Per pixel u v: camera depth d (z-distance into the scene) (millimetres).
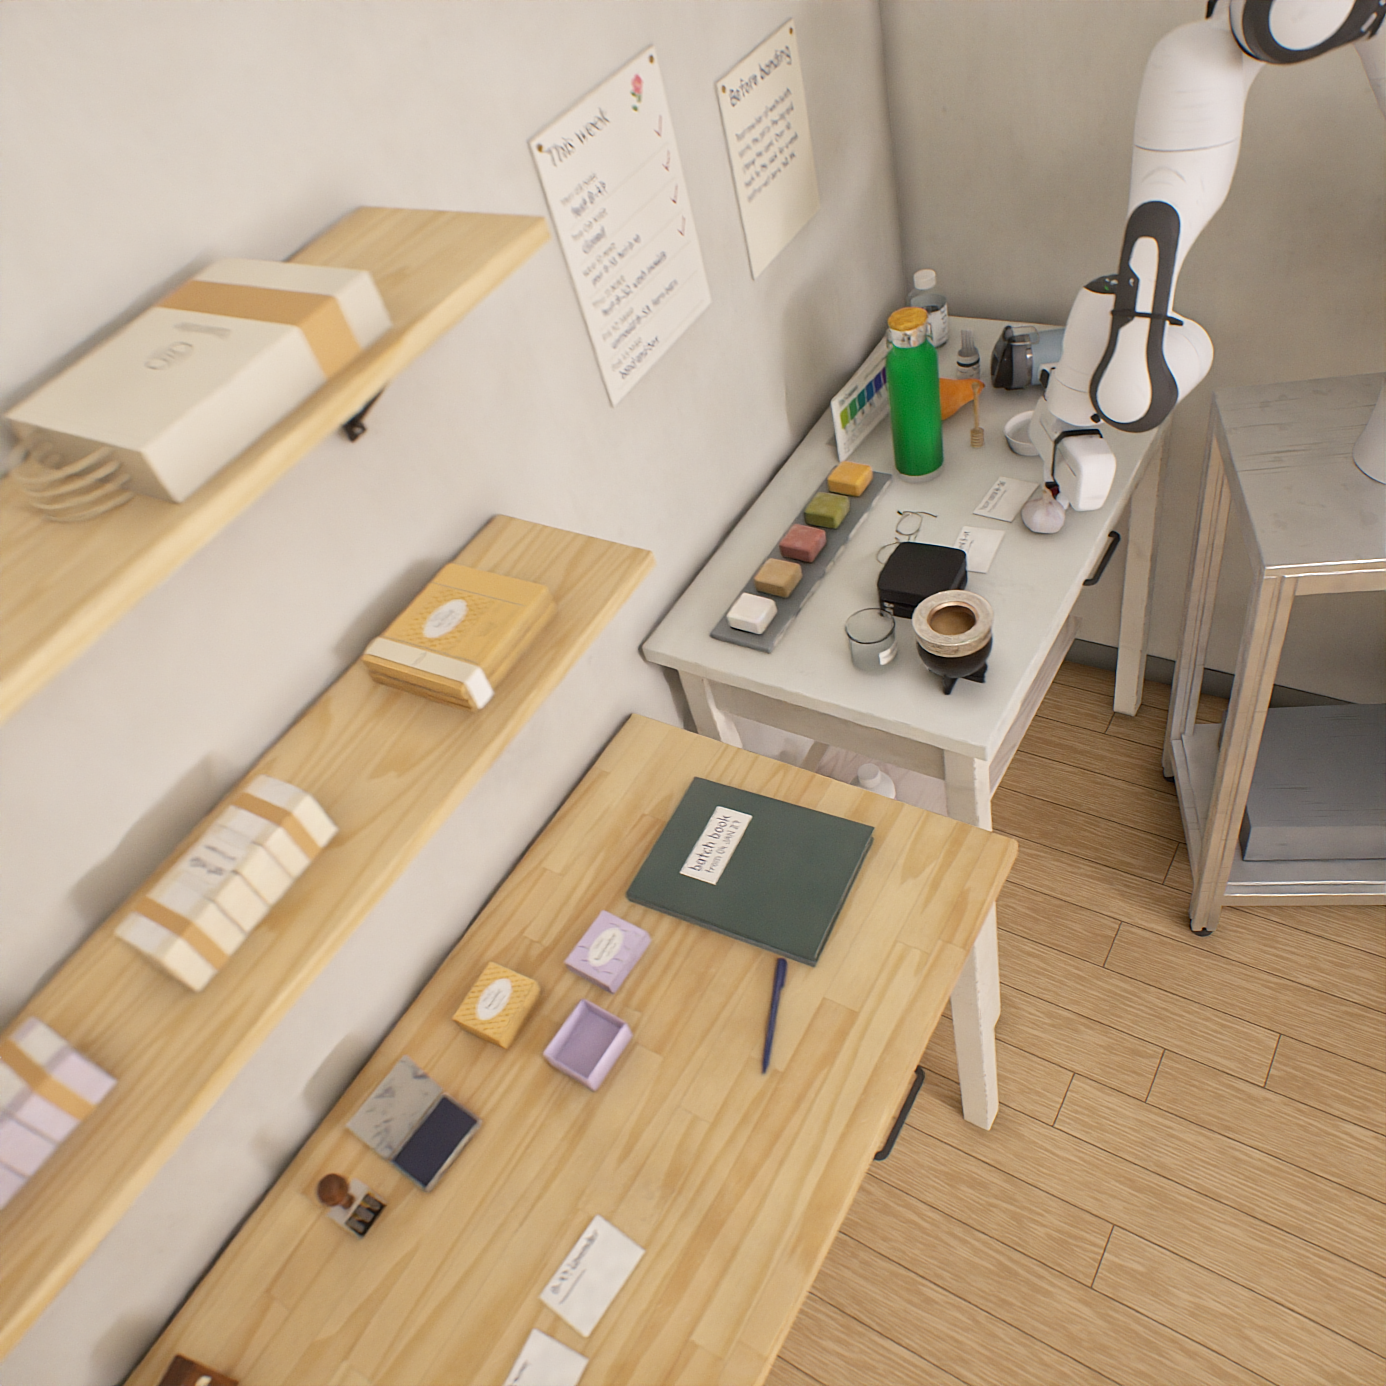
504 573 1204
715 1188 1156
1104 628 2396
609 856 1470
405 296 872
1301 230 1624
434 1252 1179
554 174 1229
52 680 914
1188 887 2093
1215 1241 1699
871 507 1690
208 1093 864
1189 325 1361
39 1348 1078
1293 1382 1566
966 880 1325
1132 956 2030
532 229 906
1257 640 1473
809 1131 1172
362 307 817
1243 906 2044
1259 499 1462
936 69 1737
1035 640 1443
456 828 1391
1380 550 1358
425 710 1087
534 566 1201
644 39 1296
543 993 1355
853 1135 1159
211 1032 893
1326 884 1889
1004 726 1389
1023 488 1641
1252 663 1505
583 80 1232
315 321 786
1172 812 2205
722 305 1573
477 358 1210
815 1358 1721
